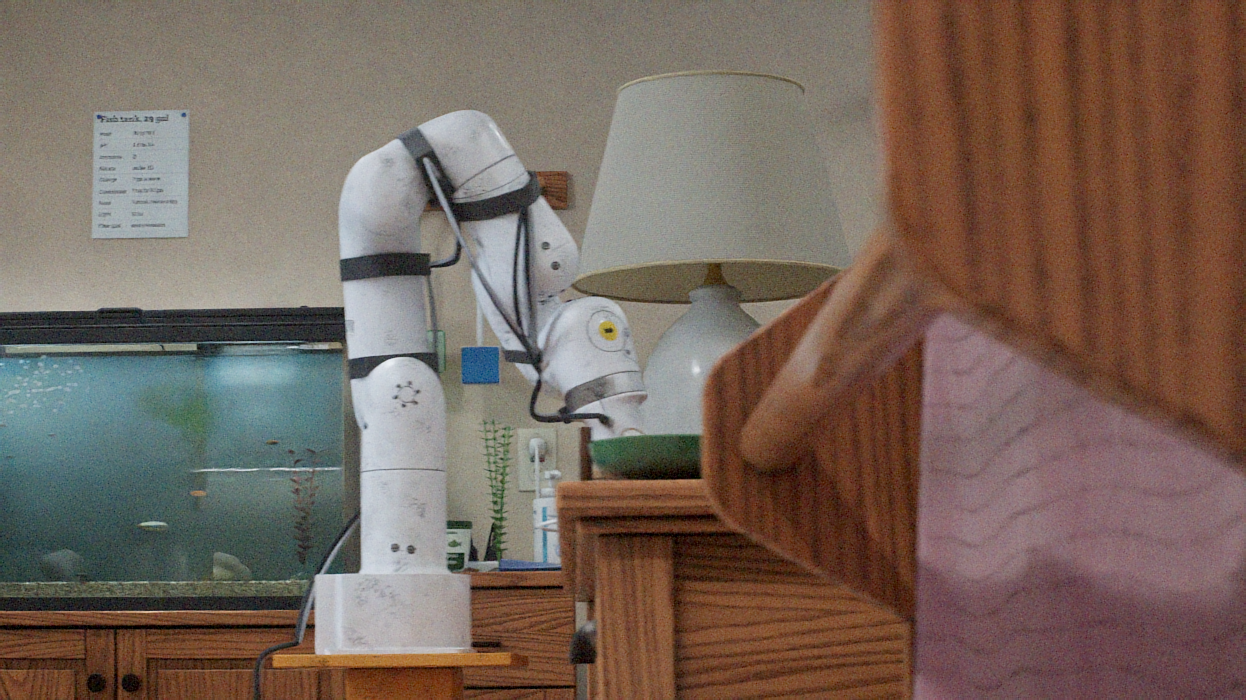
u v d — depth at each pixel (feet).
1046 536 2.844
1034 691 2.892
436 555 8.335
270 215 16.321
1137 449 2.539
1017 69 1.676
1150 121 1.674
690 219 9.630
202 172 16.345
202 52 16.433
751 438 3.783
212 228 16.305
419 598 8.205
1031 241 1.664
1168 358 1.657
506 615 14.659
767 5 16.530
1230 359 1.657
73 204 16.307
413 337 8.813
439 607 8.231
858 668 5.666
